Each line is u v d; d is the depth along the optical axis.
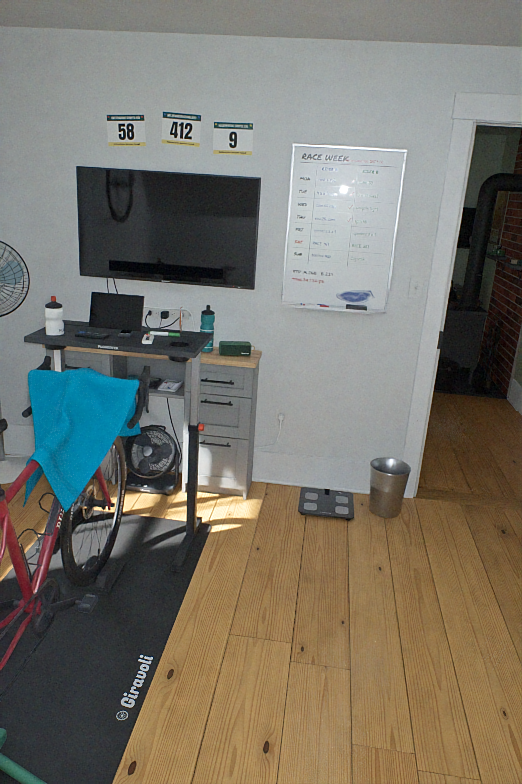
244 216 3.120
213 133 3.078
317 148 3.030
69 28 3.002
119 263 3.276
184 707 2.034
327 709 2.063
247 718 2.008
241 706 2.053
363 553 2.971
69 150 3.196
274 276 3.264
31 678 2.104
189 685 2.125
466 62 2.841
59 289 3.441
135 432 2.381
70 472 2.106
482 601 2.672
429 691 2.166
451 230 3.060
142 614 2.448
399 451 3.483
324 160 3.043
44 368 2.352
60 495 2.019
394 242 3.118
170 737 1.921
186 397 3.234
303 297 3.269
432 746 1.949
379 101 2.938
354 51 2.886
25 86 3.125
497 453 4.257
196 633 2.372
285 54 2.927
